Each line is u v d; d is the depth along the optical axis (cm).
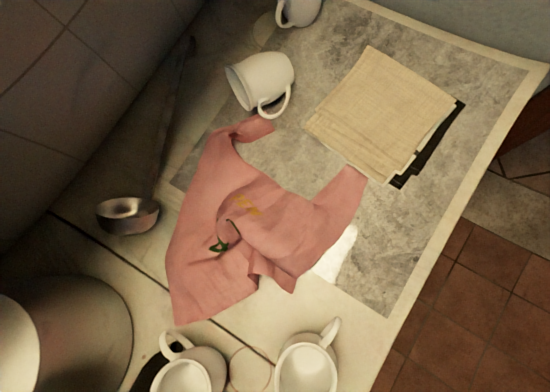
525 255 126.2
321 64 55.7
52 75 44.5
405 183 49.7
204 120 55.6
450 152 50.3
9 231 51.7
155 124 56.3
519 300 123.1
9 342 34.6
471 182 49.1
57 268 52.2
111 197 54.0
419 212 48.7
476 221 130.3
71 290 43.1
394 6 56.5
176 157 54.5
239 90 53.8
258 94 49.0
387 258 47.7
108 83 51.6
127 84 54.7
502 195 131.6
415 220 48.5
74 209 54.1
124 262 51.5
